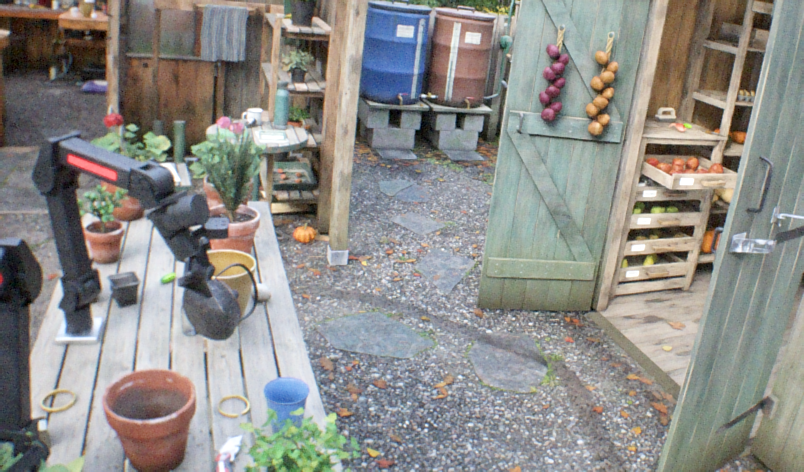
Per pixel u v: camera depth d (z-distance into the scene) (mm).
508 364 2912
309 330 2886
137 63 4462
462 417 2503
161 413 1045
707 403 2077
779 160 1876
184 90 4694
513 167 3149
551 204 3238
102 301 1421
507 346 3060
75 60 6793
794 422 2328
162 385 1042
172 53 4595
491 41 6734
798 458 2300
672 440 1990
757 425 2719
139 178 1140
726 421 2248
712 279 1845
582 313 3519
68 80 6435
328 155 3780
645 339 3331
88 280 1247
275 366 1346
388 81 5726
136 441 923
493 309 3401
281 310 1569
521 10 2934
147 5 4402
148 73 4524
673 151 4132
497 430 2466
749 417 2397
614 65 3033
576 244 3340
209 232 1213
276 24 3490
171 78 4619
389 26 5595
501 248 3261
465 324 3209
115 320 1362
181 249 1197
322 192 3830
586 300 3477
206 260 1300
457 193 5087
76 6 6189
